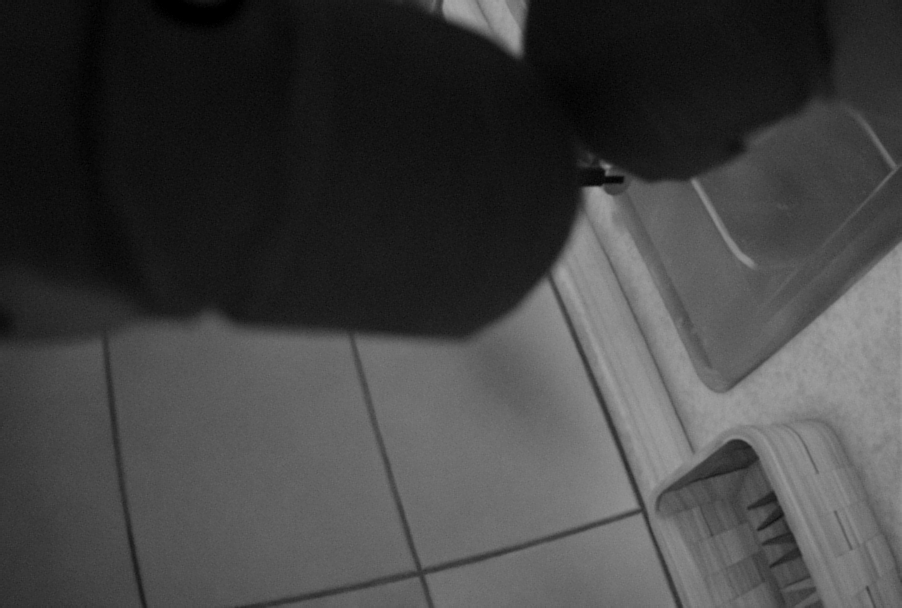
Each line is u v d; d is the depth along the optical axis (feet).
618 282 1.757
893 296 1.036
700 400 1.522
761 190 1.513
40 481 1.155
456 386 1.540
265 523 1.261
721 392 1.455
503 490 1.437
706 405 1.505
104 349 1.343
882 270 1.053
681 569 1.279
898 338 1.031
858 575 0.971
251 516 1.260
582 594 1.353
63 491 1.162
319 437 1.388
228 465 1.300
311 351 1.486
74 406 1.258
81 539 1.126
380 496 1.358
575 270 1.734
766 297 1.309
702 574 1.278
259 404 1.388
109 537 1.148
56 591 1.056
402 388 1.501
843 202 1.588
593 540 1.427
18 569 1.050
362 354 1.517
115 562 1.127
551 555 1.385
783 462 1.054
